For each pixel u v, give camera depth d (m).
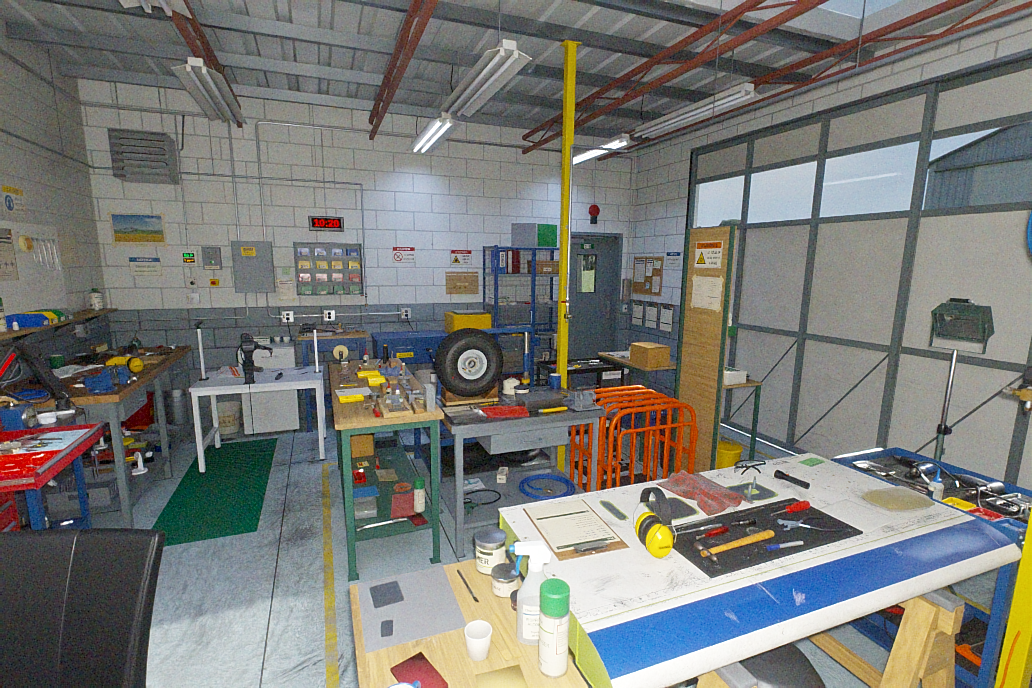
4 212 3.151
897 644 1.532
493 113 5.212
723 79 4.182
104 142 4.384
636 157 6.308
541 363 4.391
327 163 5.050
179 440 4.164
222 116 3.967
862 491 1.878
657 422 3.808
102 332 4.458
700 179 5.312
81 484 2.822
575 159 5.451
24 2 3.074
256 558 2.841
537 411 2.913
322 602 2.482
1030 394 1.492
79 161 4.077
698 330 3.553
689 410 3.412
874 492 1.783
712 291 3.405
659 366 4.189
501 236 5.840
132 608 1.300
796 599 1.298
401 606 1.287
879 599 1.347
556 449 3.643
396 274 5.480
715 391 3.431
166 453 3.815
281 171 4.914
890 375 3.635
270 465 4.106
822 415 4.194
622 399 3.493
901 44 3.441
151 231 4.612
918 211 3.423
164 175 4.217
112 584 1.315
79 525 2.756
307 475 3.937
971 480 2.073
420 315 5.649
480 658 1.114
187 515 3.295
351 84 4.456
